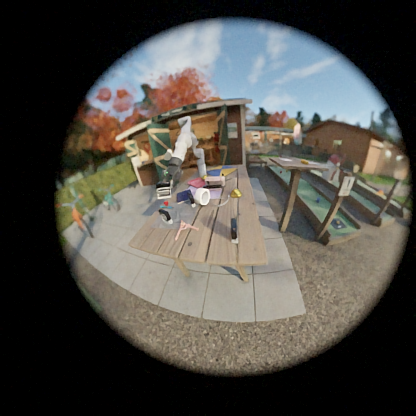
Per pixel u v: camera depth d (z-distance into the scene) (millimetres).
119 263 821
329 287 582
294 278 768
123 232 1321
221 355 285
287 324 433
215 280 843
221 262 340
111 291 502
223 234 459
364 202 1437
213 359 257
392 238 633
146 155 3615
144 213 1854
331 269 725
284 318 480
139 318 403
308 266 839
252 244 401
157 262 961
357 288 448
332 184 2228
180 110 1978
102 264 721
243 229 479
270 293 690
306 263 875
